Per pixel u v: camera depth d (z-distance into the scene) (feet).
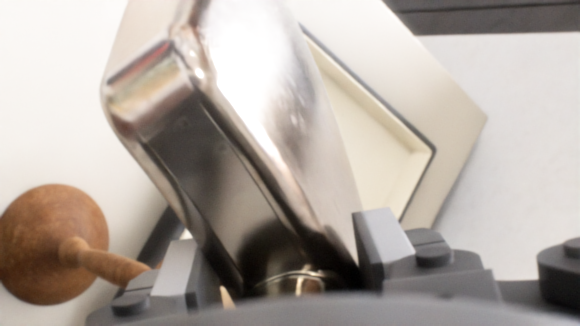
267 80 0.562
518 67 2.294
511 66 2.313
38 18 1.545
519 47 2.334
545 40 2.285
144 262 1.648
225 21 0.546
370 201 1.945
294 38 0.748
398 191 1.956
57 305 1.604
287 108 0.575
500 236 2.025
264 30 0.629
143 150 0.491
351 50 1.912
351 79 1.822
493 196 2.105
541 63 2.249
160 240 1.651
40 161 1.567
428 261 0.427
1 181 1.533
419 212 2.052
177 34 0.487
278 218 0.509
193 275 0.487
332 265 0.529
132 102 0.486
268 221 0.511
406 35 1.991
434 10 2.825
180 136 0.488
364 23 1.925
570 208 1.944
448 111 2.076
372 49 1.942
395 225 0.522
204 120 0.485
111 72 0.500
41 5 1.547
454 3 2.770
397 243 0.487
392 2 2.993
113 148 1.638
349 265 0.556
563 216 1.944
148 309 0.432
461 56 2.464
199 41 0.488
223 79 0.487
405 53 1.993
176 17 0.504
